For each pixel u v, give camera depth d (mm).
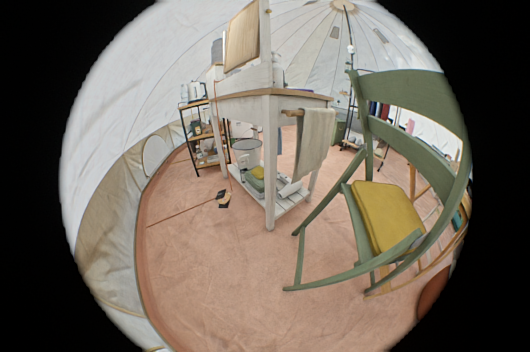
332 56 1776
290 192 839
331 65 2073
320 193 1047
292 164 1447
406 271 326
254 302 432
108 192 360
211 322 312
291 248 677
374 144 1554
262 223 829
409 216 229
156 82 494
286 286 498
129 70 122
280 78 358
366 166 401
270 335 281
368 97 235
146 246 582
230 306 404
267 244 705
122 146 542
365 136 340
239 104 509
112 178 433
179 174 1346
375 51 912
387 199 307
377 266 157
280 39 1361
